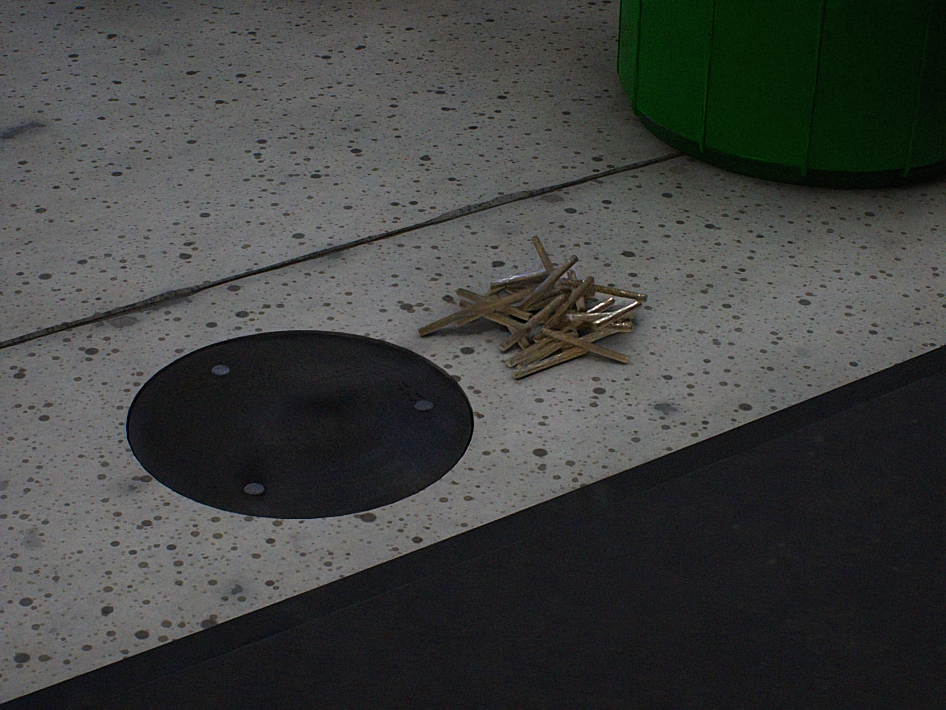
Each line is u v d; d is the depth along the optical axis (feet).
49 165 4.029
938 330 3.542
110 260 3.664
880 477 3.077
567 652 2.671
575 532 2.921
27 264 3.640
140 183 3.963
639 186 4.028
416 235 3.795
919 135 3.992
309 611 2.741
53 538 2.882
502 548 2.879
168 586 2.793
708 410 3.270
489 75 4.531
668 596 2.790
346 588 2.792
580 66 4.602
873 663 2.666
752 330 3.515
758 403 3.295
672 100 4.105
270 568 2.842
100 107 4.303
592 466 3.110
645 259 3.742
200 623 2.722
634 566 2.851
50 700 2.544
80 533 2.896
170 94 4.377
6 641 2.663
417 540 2.918
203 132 4.195
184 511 2.959
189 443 3.136
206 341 3.410
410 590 2.782
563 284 3.506
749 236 3.846
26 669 2.612
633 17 4.170
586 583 2.811
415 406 3.255
